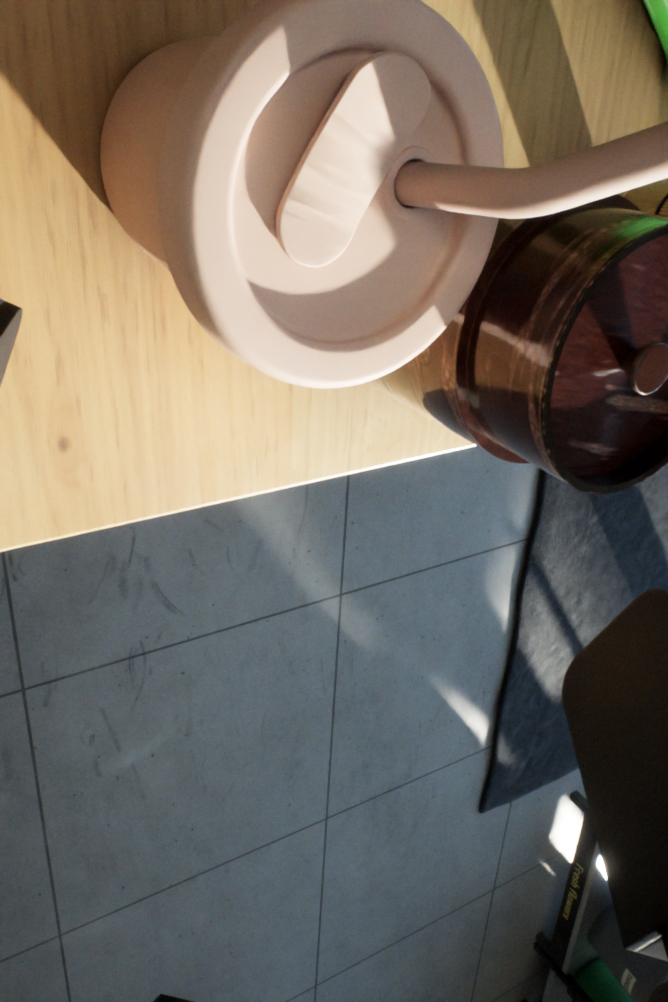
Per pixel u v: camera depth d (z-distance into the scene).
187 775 1.642
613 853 0.098
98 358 0.261
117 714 1.490
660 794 0.095
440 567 1.766
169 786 1.630
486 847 2.359
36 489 0.268
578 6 0.296
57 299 0.247
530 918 2.695
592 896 2.521
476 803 2.234
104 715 1.477
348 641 1.717
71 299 0.249
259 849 1.851
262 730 1.697
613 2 0.303
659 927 0.088
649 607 0.108
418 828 2.141
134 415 0.275
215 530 1.432
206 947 1.901
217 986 1.984
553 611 2.033
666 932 0.089
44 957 1.651
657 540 2.137
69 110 0.228
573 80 0.308
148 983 1.849
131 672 1.467
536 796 2.383
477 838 2.313
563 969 2.678
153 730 1.549
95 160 0.237
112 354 0.263
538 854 2.538
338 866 2.031
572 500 1.888
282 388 0.300
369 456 0.334
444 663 1.910
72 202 0.238
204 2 0.234
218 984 1.983
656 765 0.097
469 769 2.147
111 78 0.230
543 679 2.136
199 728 1.606
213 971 1.952
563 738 2.312
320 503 1.526
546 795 2.410
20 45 0.216
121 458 0.279
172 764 1.609
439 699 1.957
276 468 0.313
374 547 1.642
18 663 1.345
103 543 1.332
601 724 0.108
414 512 1.658
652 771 0.097
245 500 1.438
